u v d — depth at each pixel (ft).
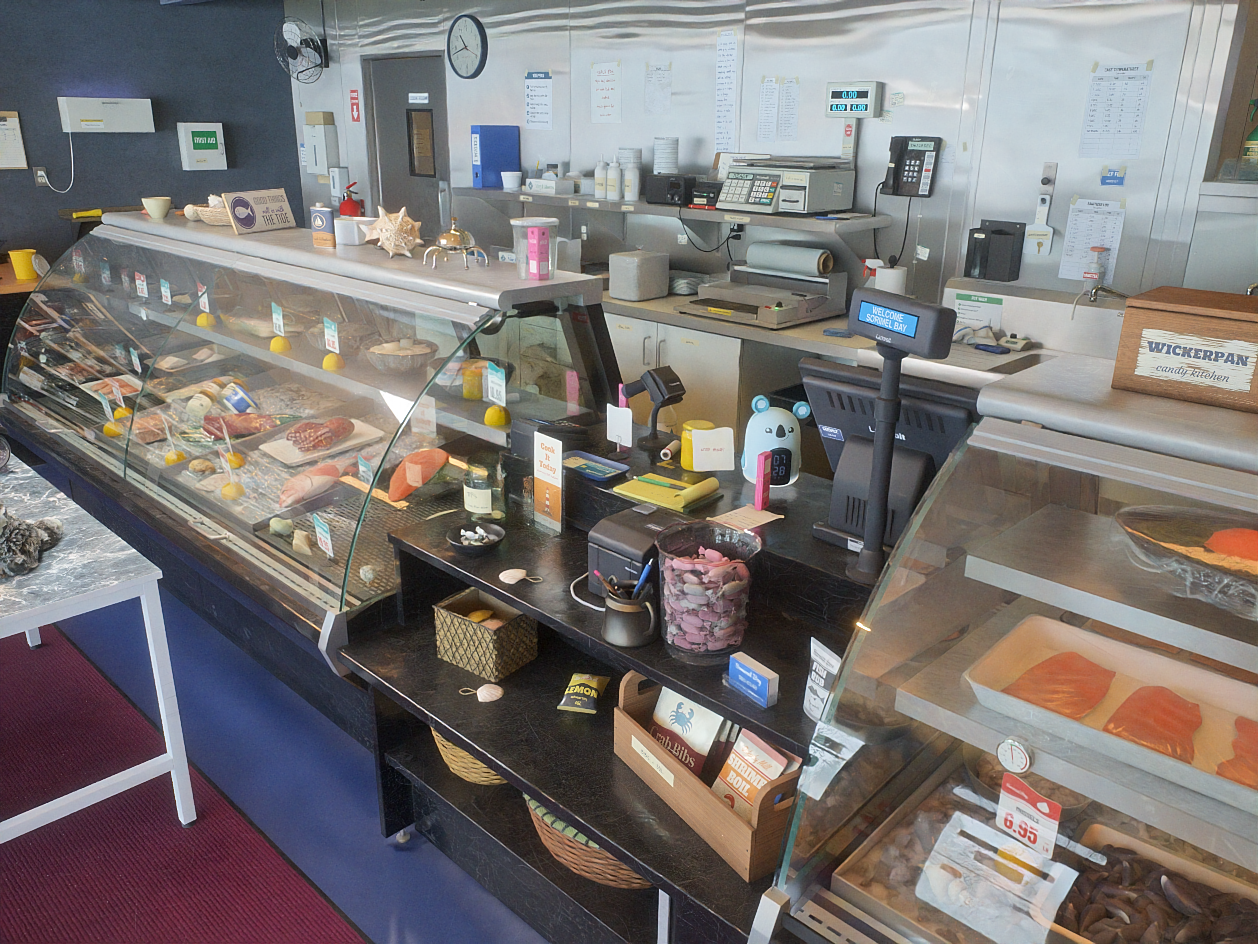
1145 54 10.598
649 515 6.229
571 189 16.153
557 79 16.856
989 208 12.171
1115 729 4.328
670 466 7.426
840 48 13.061
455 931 7.014
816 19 13.206
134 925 7.000
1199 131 10.407
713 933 5.130
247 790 8.448
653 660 5.482
